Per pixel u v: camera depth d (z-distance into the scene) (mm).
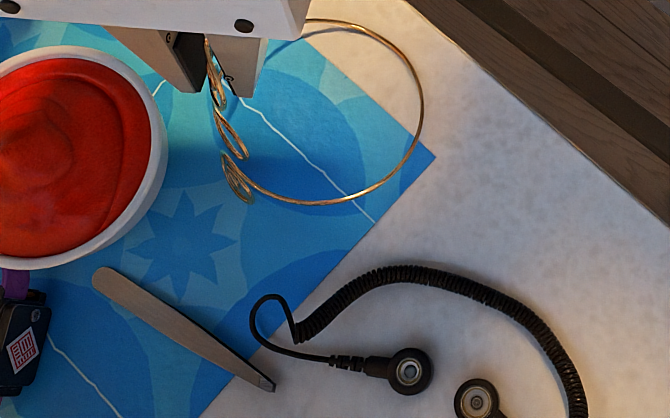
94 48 494
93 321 456
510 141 470
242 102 482
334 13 494
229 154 475
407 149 471
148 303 452
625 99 893
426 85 480
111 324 455
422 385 432
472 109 476
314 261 458
